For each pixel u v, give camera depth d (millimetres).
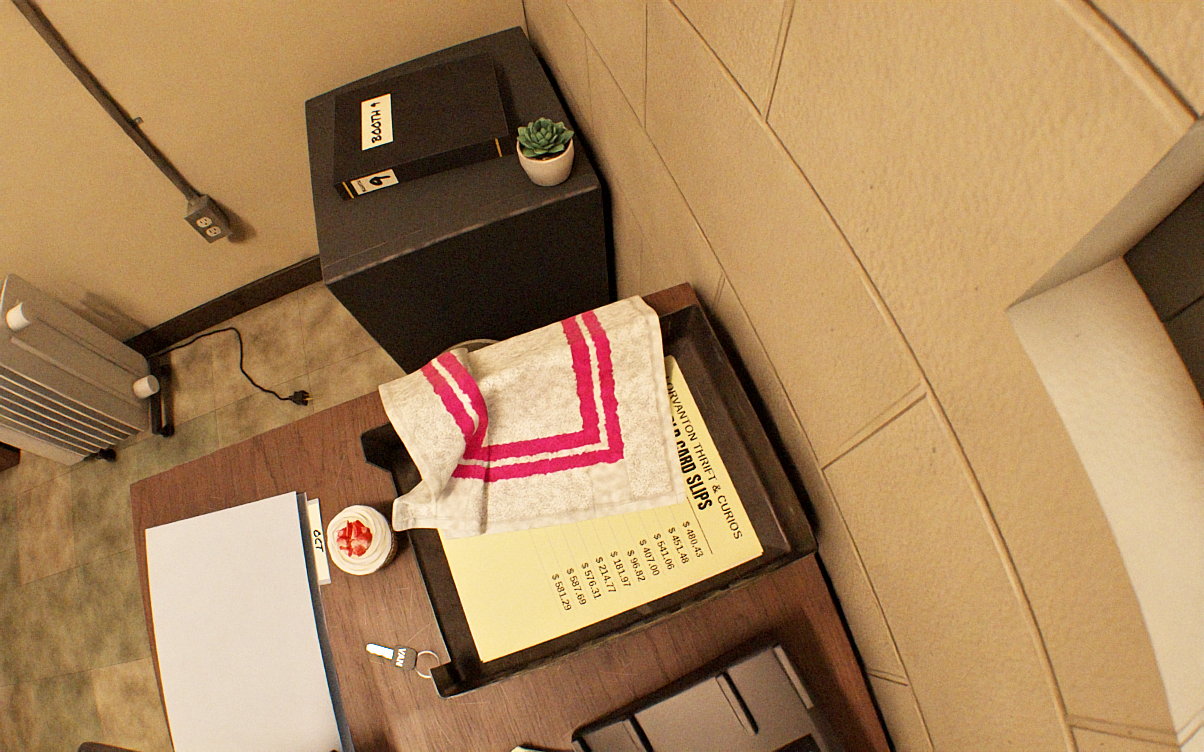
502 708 489
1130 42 111
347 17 919
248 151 1093
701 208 548
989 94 178
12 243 960
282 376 1454
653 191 685
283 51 926
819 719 404
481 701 492
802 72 295
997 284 213
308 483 580
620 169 803
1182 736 139
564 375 550
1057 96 148
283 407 1421
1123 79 120
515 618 515
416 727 485
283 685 491
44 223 970
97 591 1258
